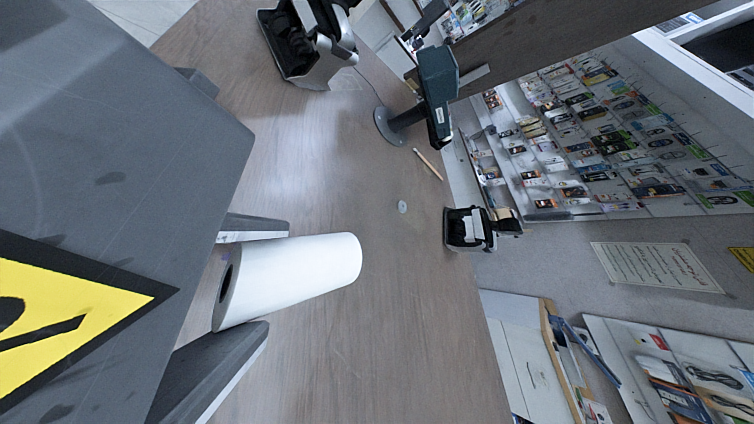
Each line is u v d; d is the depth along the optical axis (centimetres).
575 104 147.4
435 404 20.7
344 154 24.2
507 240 156.2
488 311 119.4
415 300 24.5
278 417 11.0
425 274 28.5
